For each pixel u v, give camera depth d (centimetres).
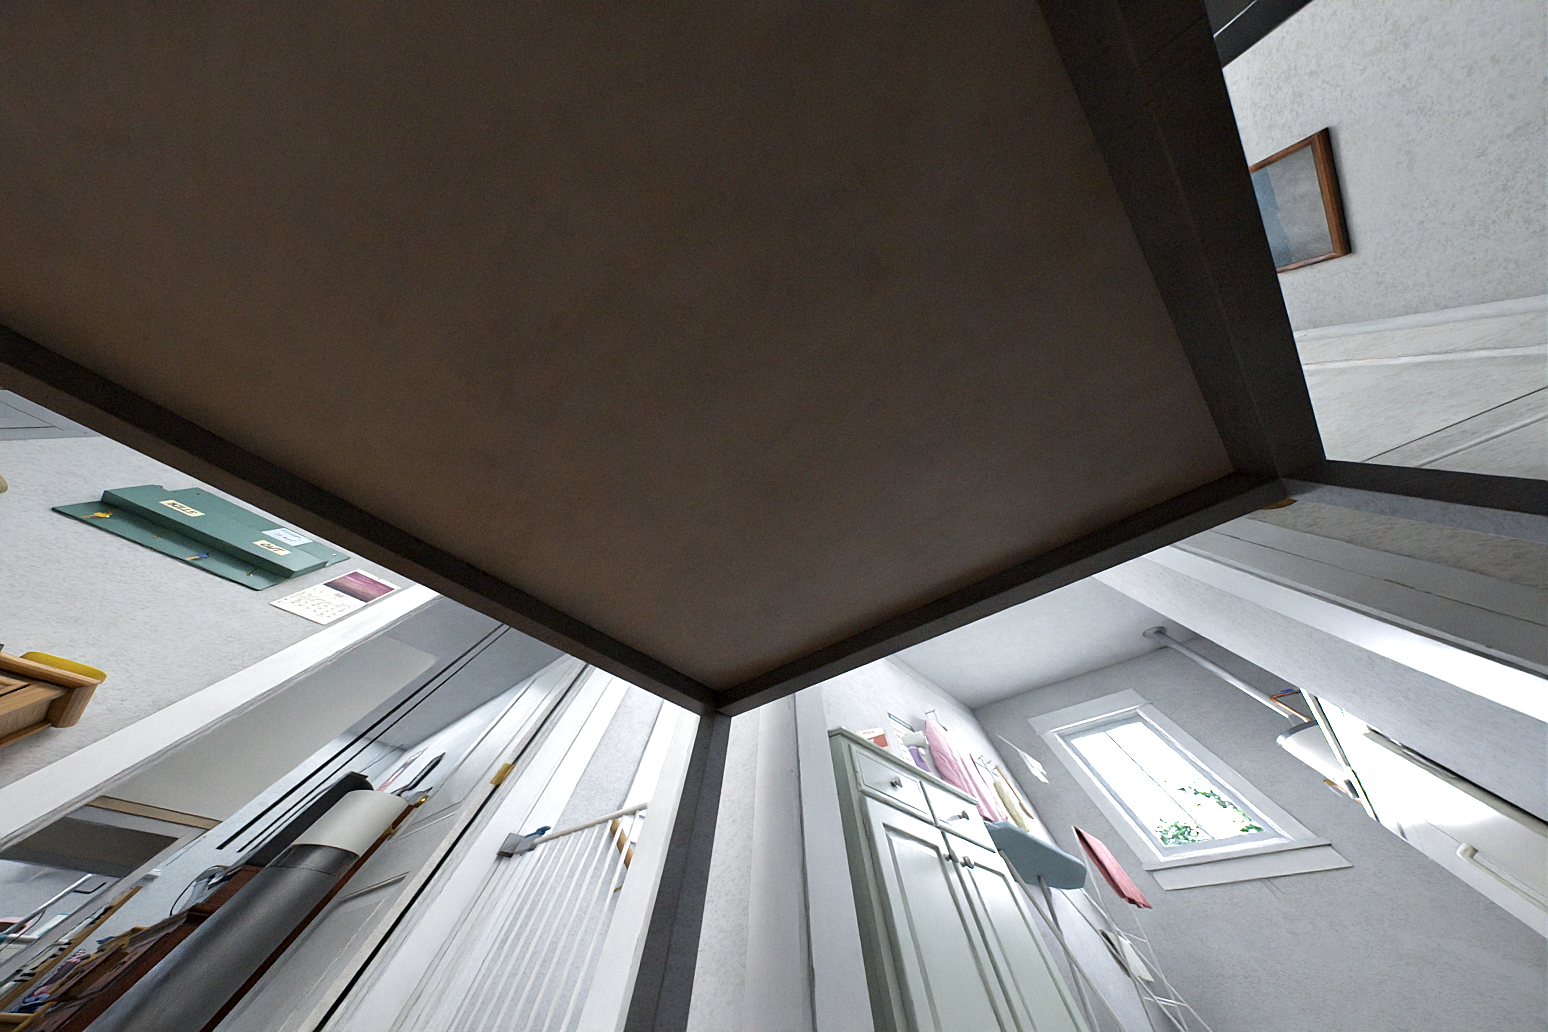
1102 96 27.0
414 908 102.1
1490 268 64.6
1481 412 55.8
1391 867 173.8
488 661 322.2
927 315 36.4
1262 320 32.6
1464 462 51.9
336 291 35.8
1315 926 173.2
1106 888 219.2
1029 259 33.8
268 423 43.3
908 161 30.3
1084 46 25.6
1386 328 78.1
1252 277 30.8
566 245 33.6
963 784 197.9
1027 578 50.5
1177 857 212.9
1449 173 60.3
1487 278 65.7
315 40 27.1
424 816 153.9
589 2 26.0
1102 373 39.2
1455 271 67.6
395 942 95.7
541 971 106.5
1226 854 201.7
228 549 125.3
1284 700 237.8
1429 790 77.5
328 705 164.5
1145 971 156.3
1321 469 39.1
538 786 137.3
